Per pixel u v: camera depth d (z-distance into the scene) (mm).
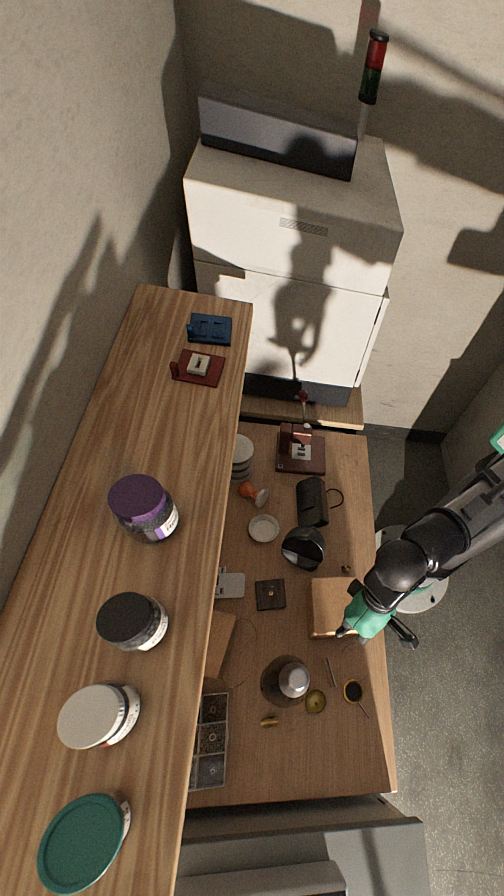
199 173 671
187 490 518
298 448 1088
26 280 404
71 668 389
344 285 830
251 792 693
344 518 1029
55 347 466
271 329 930
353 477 1106
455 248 1296
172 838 341
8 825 324
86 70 488
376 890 574
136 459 525
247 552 922
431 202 1170
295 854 575
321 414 1178
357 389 1270
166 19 760
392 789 741
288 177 740
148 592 441
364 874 580
